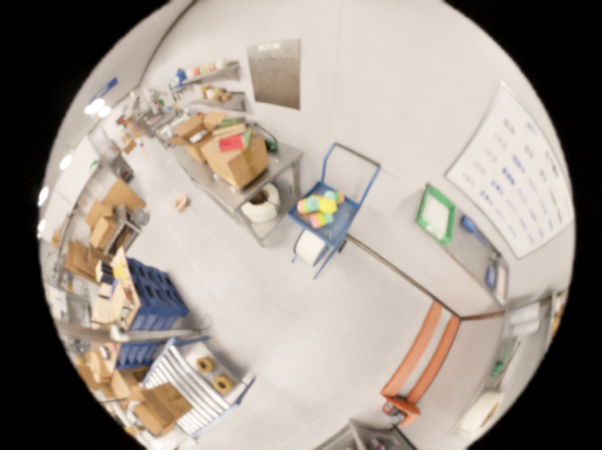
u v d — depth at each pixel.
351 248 1.603
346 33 0.293
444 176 0.561
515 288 0.415
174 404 0.329
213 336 1.182
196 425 0.334
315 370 1.090
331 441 0.636
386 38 0.238
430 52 0.187
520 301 0.367
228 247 1.589
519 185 0.231
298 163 1.172
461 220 0.613
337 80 0.542
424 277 1.253
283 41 0.424
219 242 1.611
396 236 1.161
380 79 0.428
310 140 0.995
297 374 1.070
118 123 2.398
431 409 0.530
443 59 0.176
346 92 0.577
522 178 0.200
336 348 1.184
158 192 1.978
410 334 1.195
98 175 0.797
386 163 0.773
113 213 1.286
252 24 0.332
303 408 0.889
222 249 1.577
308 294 1.405
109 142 1.277
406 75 0.343
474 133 0.310
